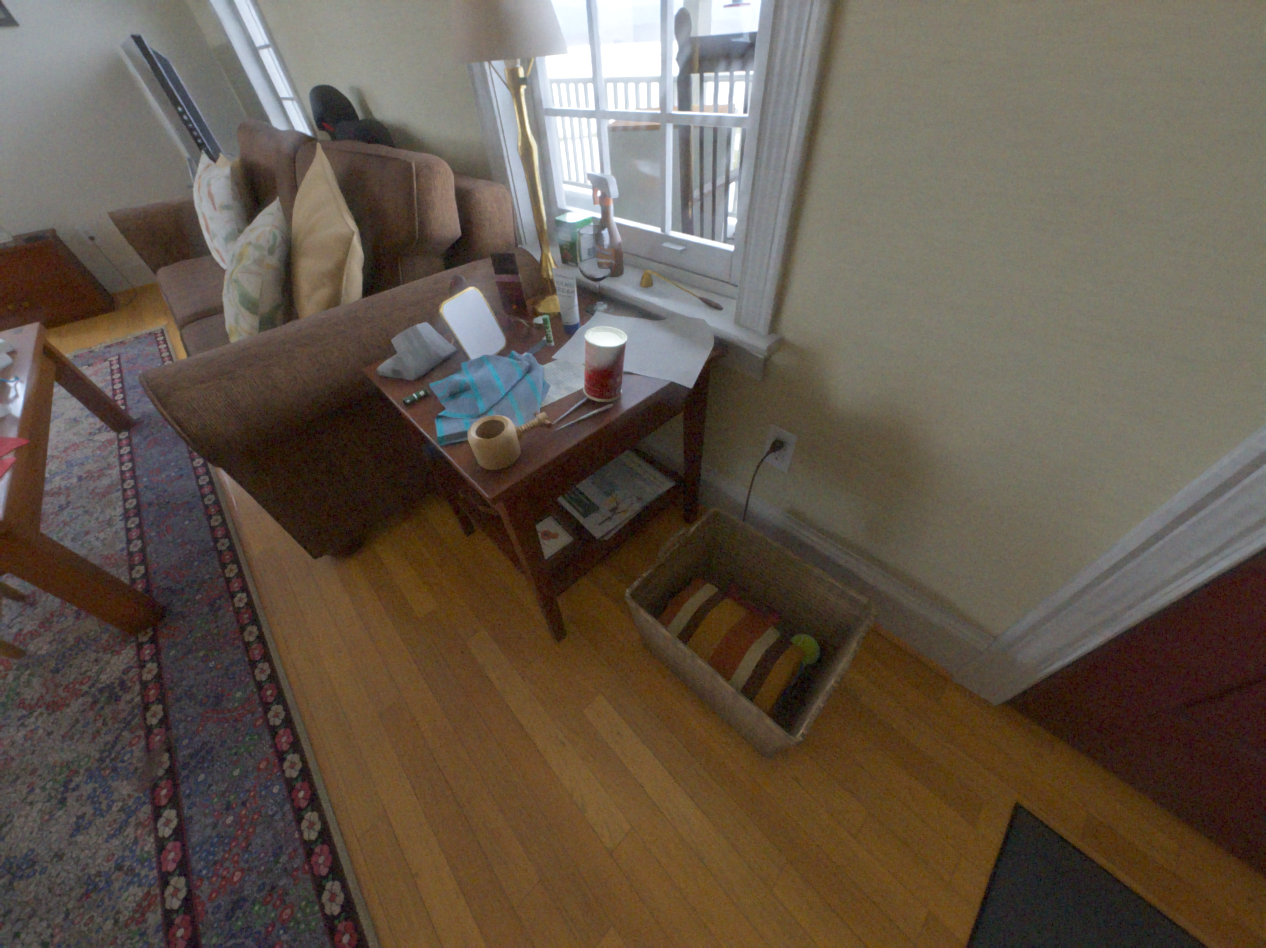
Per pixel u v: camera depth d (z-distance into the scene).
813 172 0.671
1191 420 0.515
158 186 3.002
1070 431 0.605
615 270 1.108
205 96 2.958
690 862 0.787
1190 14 0.388
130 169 2.887
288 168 1.583
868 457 0.859
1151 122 0.431
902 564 0.933
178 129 2.606
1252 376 0.466
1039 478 0.662
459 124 1.283
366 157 1.127
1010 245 0.551
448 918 0.754
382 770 0.918
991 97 0.499
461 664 1.068
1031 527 0.706
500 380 0.835
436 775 0.906
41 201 2.712
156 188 3.000
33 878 0.822
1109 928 0.697
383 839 0.836
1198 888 0.726
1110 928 0.697
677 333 0.972
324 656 1.104
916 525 0.859
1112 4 0.413
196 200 1.692
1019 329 0.588
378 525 1.406
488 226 1.167
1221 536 0.540
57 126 2.627
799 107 0.627
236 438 0.898
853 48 0.563
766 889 0.756
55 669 1.116
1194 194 0.434
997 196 0.537
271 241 1.058
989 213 0.550
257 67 2.553
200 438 0.856
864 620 0.888
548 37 0.720
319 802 0.881
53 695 1.069
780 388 0.928
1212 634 0.608
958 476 0.749
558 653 1.073
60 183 2.729
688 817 0.832
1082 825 0.791
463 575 1.251
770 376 0.931
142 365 2.290
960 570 0.840
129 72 2.710
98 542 1.420
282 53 2.007
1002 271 0.570
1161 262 0.471
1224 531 0.536
